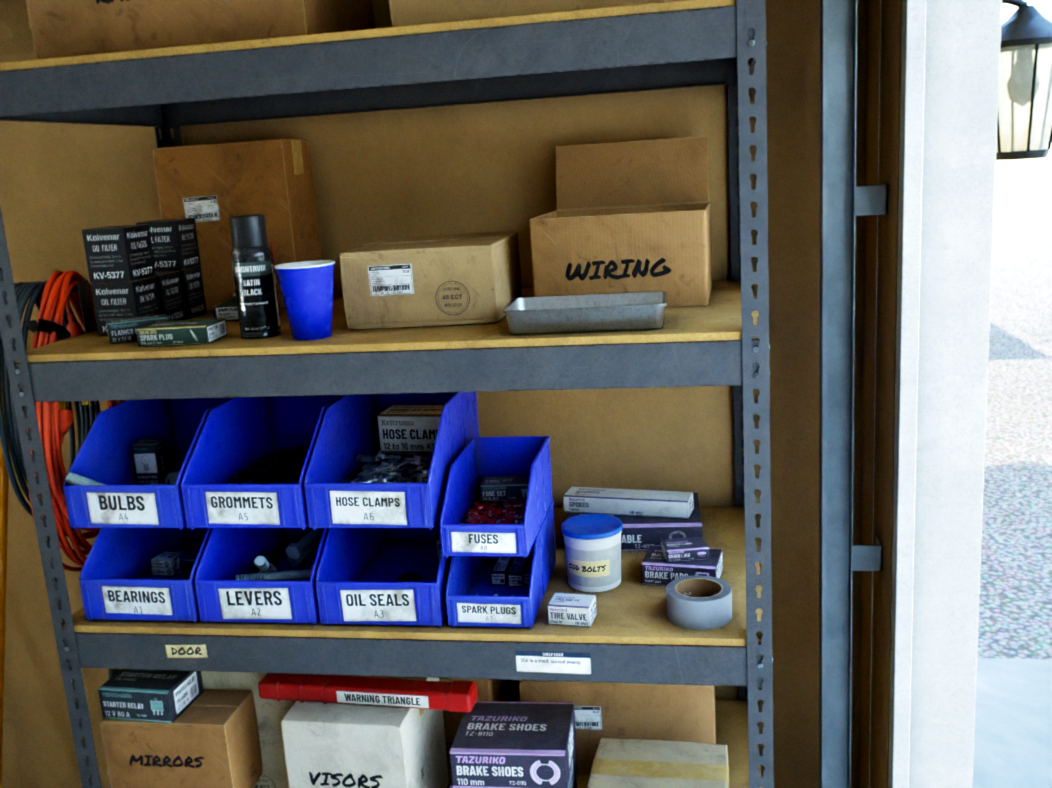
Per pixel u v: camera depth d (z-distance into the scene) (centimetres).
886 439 180.4
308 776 178.5
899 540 173.3
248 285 166.4
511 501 182.0
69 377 166.3
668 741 189.8
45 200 228.5
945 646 178.9
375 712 177.6
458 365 154.5
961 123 159.3
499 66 143.4
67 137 224.2
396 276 168.2
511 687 226.9
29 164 227.2
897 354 169.0
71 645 178.1
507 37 142.3
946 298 165.6
